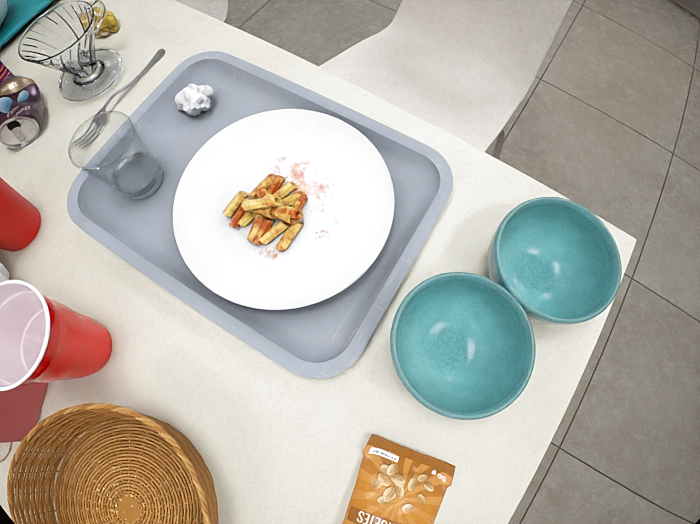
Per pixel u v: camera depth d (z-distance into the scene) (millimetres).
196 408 371
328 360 367
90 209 435
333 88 506
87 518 327
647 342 1100
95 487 339
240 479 349
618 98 1423
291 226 418
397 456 349
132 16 567
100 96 509
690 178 1300
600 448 1000
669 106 1416
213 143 447
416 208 438
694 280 1165
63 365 307
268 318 398
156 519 331
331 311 400
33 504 306
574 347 389
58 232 437
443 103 894
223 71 506
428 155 444
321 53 1494
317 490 346
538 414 367
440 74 943
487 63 898
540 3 711
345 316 398
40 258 426
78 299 409
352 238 417
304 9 1587
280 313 400
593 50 1513
